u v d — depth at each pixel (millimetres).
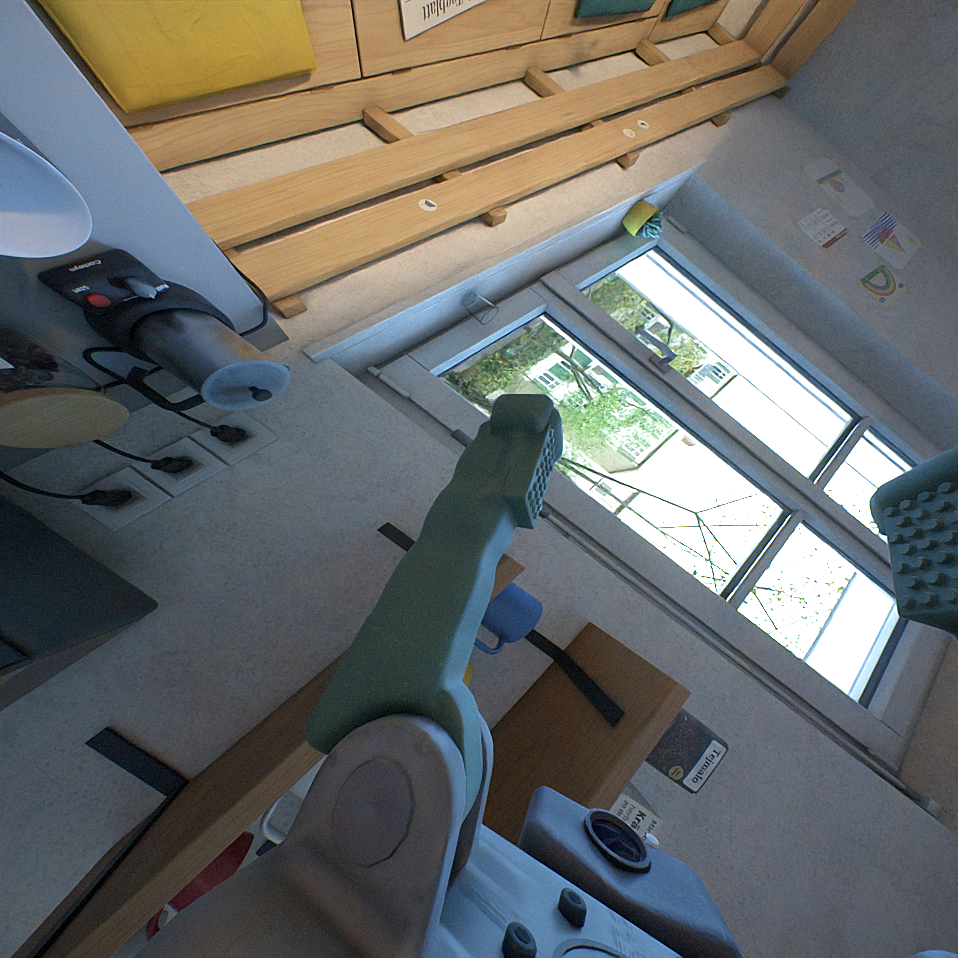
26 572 299
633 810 380
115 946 226
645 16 885
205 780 356
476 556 58
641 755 338
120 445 456
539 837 51
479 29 660
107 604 324
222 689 424
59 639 268
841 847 577
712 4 1001
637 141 803
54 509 424
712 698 581
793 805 573
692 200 967
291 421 517
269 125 580
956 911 602
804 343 1021
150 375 432
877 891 574
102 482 435
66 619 285
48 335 320
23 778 366
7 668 243
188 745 404
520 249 670
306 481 503
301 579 472
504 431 79
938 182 1075
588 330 828
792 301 1021
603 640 495
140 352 358
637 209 830
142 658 412
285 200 543
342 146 655
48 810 365
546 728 423
